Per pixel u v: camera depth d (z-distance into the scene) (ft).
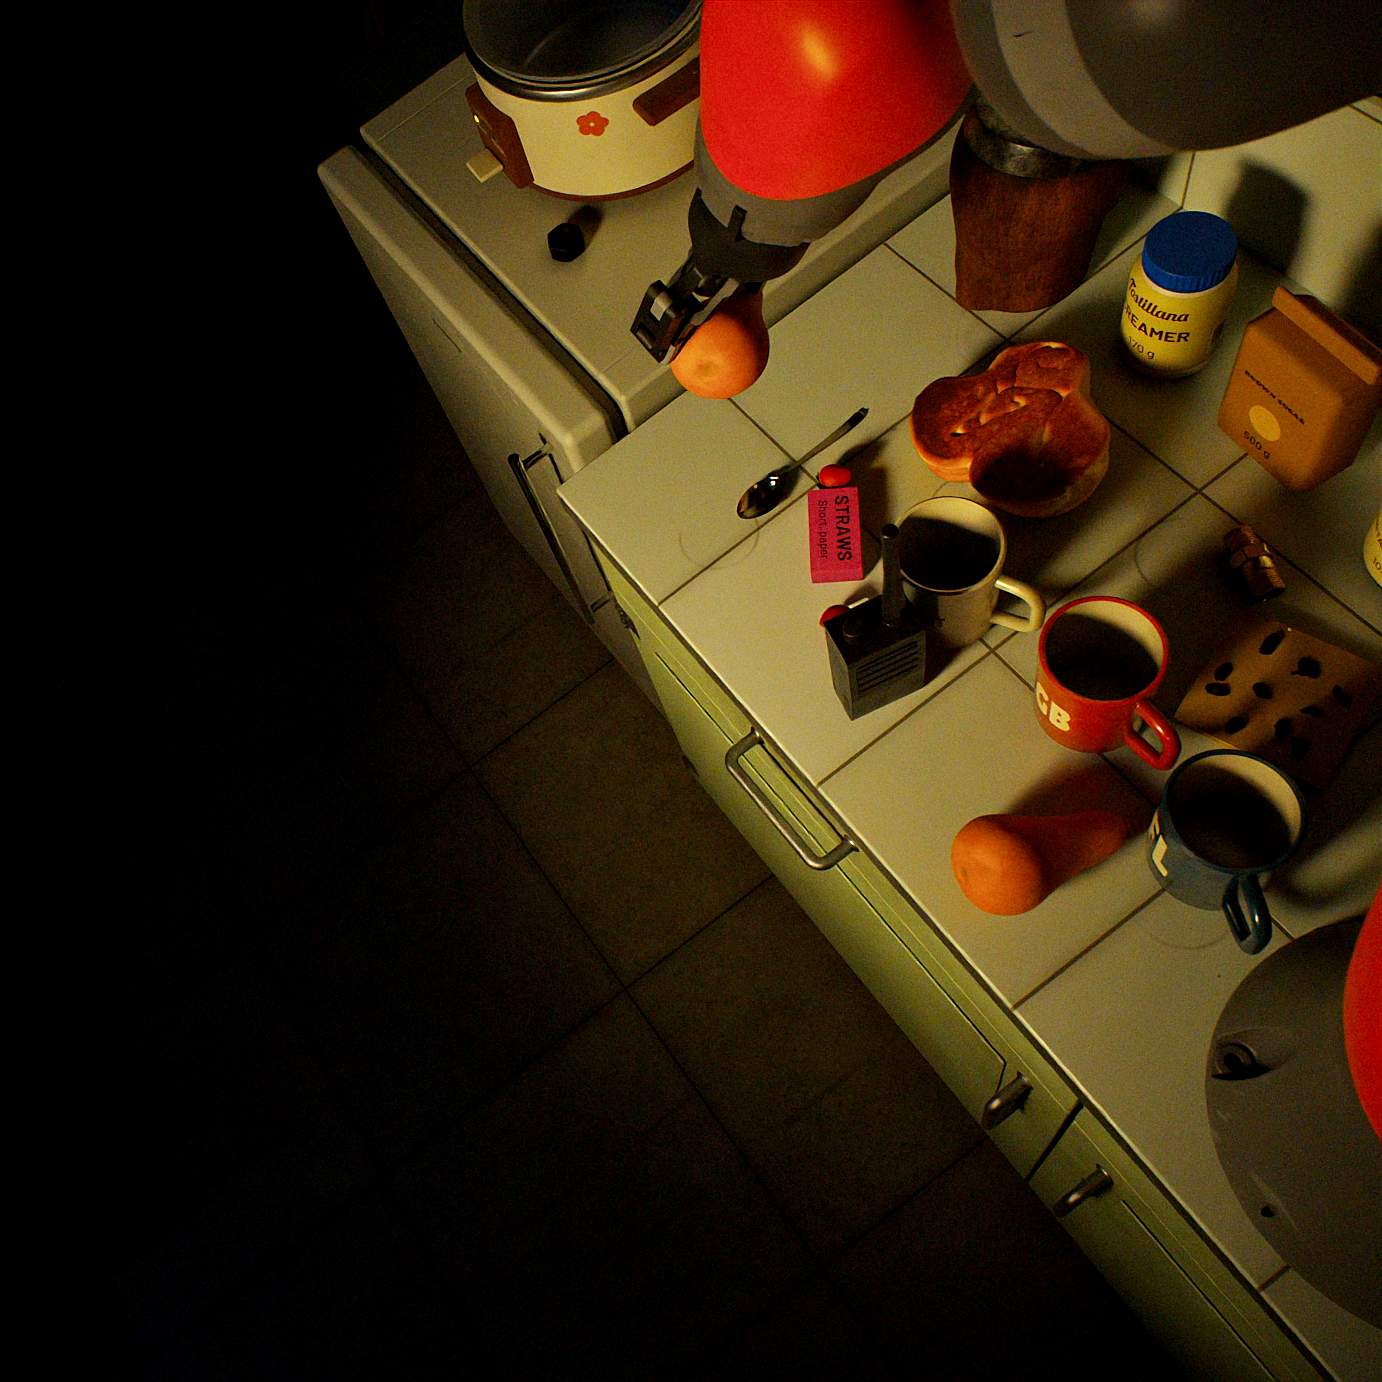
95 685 7.429
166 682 7.304
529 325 4.254
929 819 3.180
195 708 7.176
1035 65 1.516
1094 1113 2.886
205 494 7.816
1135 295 3.332
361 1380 5.493
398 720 6.798
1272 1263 2.623
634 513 3.779
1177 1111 2.779
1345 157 3.131
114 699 7.351
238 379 8.144
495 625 6.884
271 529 7.566
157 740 7.154
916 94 1.948
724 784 5.042
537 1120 5.750
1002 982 2.980
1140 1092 2.813
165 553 7.704
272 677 7.126
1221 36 1.344
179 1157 6.118
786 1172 5.392
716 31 2.027
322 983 6.294
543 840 6.299
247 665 7.204
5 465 8.377
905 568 3.383
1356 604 3.124
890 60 1.878
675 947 5.909
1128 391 3.521
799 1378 5.070
